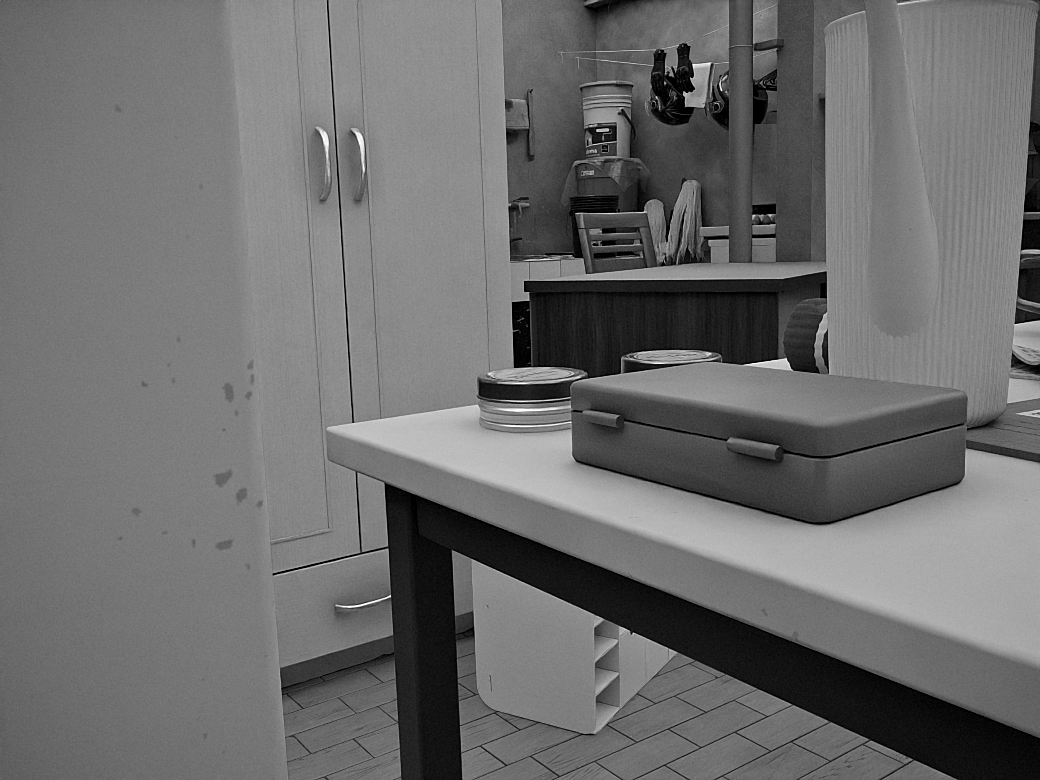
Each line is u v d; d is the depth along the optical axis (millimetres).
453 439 535
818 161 3254
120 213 154
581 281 2316
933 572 305
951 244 470
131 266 156
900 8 459
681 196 5528
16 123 144
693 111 5343
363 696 1876
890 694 314
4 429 147
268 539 176
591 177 5693
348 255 1837
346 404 1868
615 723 1739
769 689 356
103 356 154
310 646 1878
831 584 297
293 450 1814
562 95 6049
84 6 148
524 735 1708
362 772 1605
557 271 5345
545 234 6089
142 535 161
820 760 1595
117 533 159
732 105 3337
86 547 156
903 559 317
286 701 1866
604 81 5611
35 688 154
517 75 5838
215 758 173
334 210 1810
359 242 1847
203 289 163
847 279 503
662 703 1807
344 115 1802
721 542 341
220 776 174
